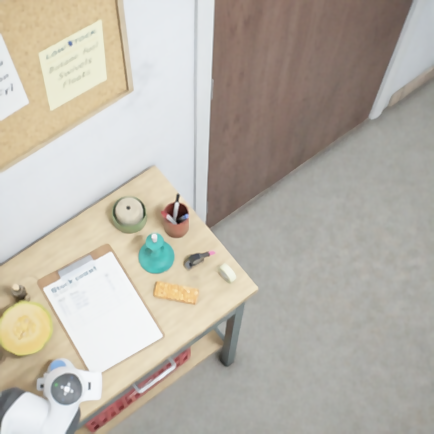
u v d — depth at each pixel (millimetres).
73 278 2235
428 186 3358
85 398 1881
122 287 2230
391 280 3187
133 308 2207
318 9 2333
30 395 1775
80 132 1999
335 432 2945
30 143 1858
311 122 3044
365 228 3272
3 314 2115
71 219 2311
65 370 1762
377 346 3079
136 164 2345
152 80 2030
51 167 2040
